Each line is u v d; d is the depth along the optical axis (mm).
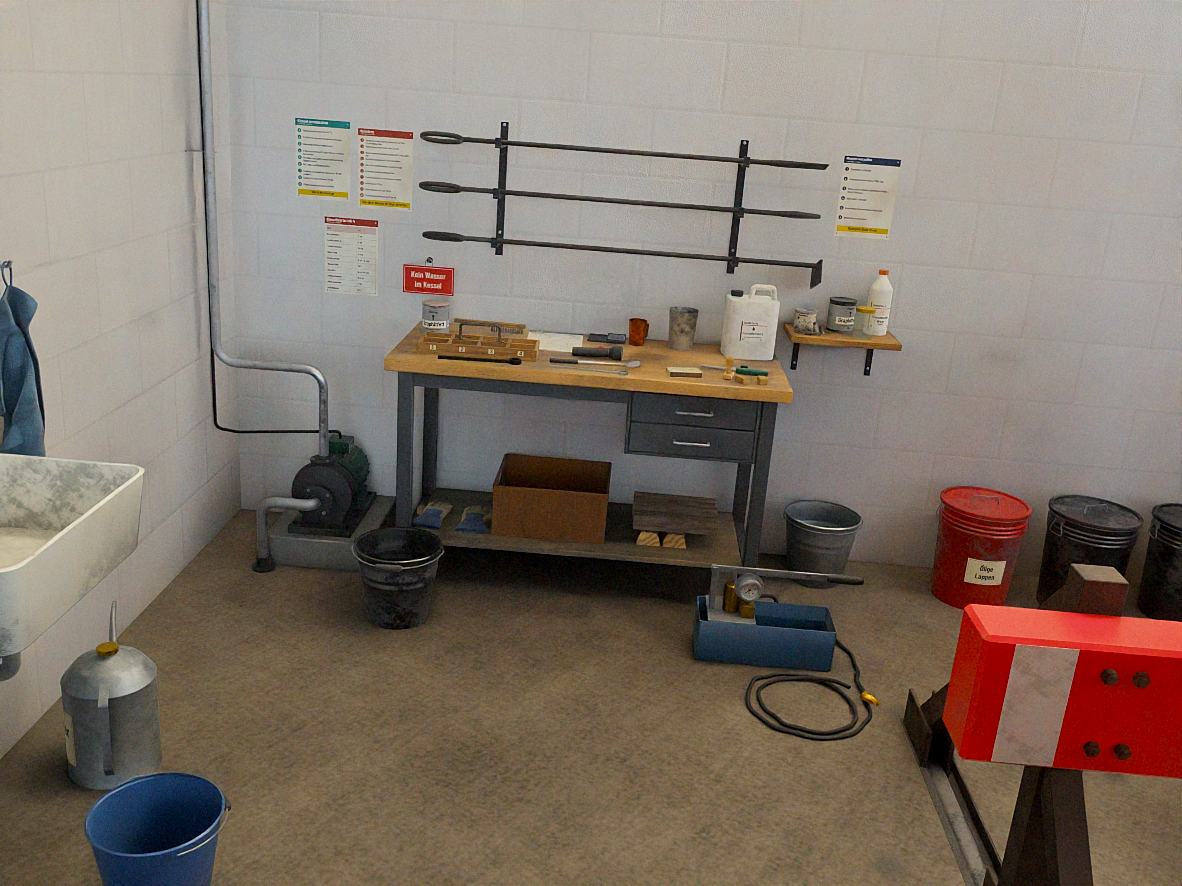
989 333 4236
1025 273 4159
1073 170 4034
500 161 4119
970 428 4358
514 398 4412
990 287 4181
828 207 4118
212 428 4220
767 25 3931
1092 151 4010
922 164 4054
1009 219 4100
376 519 4313
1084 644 2073
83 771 2804
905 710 3384
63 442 3096
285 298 4330
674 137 4067
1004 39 3907
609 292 4259
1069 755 2140
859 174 4074
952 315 4222
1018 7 3872
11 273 2639
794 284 4215
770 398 3700
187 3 3676
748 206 4132
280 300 4334
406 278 4258
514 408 4425
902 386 4318
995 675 2094
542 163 4120
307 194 4197
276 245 4266
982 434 4363
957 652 2224
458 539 3990
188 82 3736
